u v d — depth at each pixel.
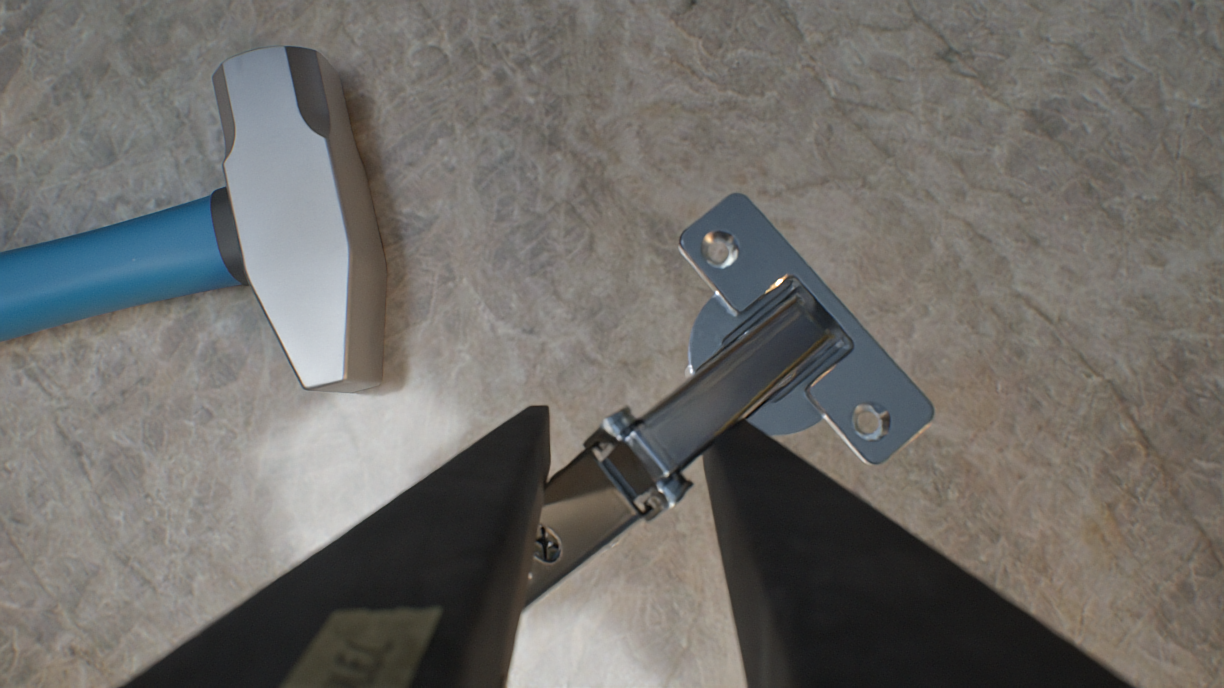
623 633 0.298
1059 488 0.298
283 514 0.305
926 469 0.300
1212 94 0.307
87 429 0.309
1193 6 0.310
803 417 0.183
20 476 0.308
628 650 0.298
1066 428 0.300
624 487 0.150
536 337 0.307
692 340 0.186
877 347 0.183
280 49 0.279
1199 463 0.297
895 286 0.305
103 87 0.319
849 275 0.306
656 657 0.297
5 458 0.309
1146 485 0.297
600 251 0.309
